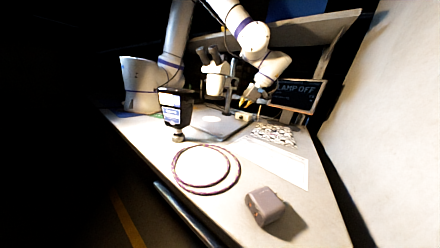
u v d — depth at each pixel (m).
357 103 0.356
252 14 5.557
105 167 1.129
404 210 0.144
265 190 0.168
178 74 0.679
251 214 0.156
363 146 0.268
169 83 0.649
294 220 0.153
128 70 0.468
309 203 0.180
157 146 0.291
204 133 0.402
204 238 0.236
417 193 0.137
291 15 0.510
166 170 0.216
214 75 0.428
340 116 0.441
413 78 0.196
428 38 0.184
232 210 0.158
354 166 0.273
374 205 0.188
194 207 0.166
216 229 0.145
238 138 0.394
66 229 0.628
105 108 0.556
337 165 0.344
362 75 0.380
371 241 0.168
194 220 0.266
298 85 0.509
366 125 0.283
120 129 0.358
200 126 0.427
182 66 0.675
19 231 0.571
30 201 0.729
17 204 0.695
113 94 0.982
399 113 0.204
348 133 0.349
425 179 0.134
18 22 3.027
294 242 0.128
